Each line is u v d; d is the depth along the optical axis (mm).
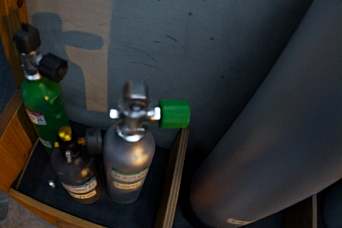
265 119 253
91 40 388
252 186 296
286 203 288
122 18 343
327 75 162
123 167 324
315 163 204
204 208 438
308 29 182
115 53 404
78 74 465
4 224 846
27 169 502
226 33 331
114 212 500
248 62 364
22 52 277
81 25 363
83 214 478
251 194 306
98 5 328
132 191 428
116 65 427
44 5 334
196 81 422
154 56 395
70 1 325
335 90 158
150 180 567
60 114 405
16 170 468
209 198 408
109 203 510
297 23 284
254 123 276
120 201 483
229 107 459
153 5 317
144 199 535
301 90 195
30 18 359
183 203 521
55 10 342
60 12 345
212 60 378
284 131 224
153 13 328
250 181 296
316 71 174
